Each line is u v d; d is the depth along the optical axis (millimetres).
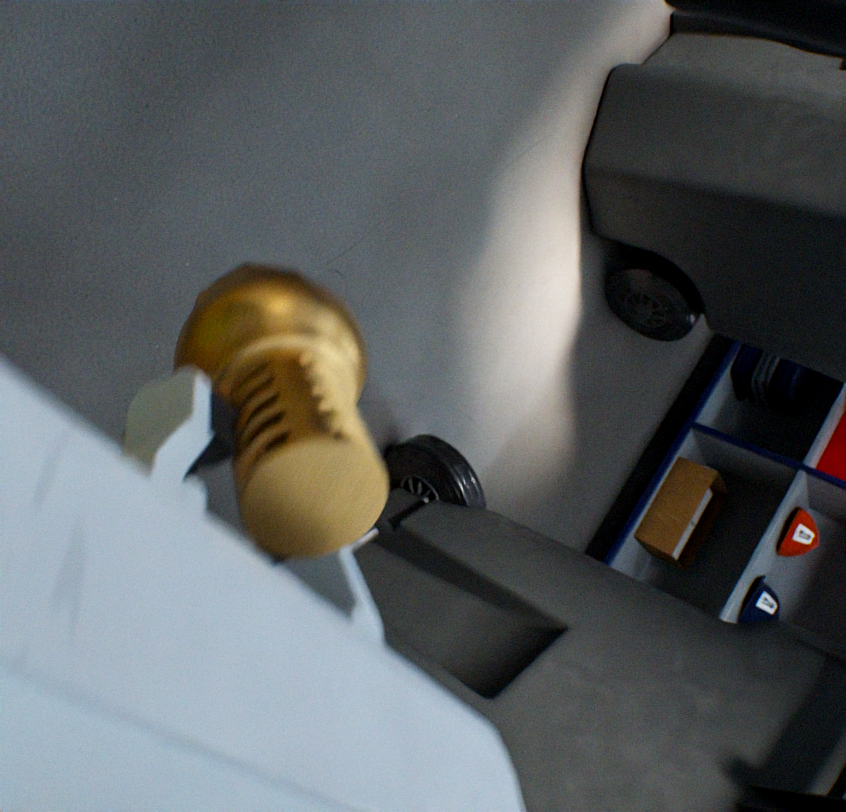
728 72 1551
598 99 1731
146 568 104
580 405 2206
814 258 1484
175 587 108
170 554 111
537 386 1990
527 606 1218
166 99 1016
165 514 114
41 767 78
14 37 852
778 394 2629
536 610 1206
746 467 2636
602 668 1087
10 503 87
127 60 960
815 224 1427
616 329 2198
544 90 1580
